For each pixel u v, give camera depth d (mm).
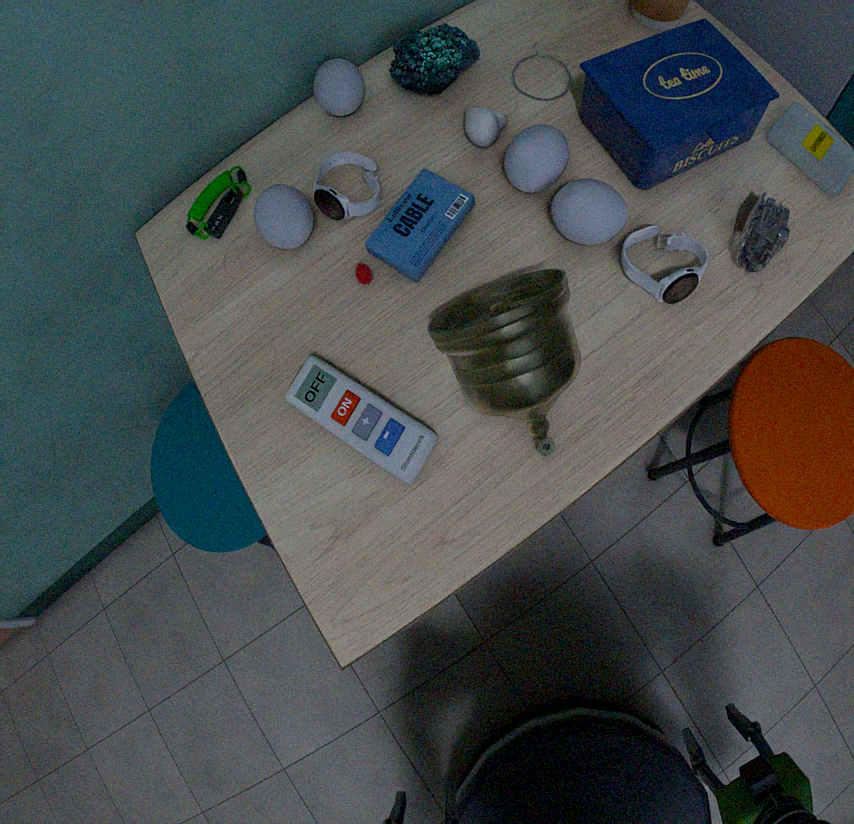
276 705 1175
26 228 506
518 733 928
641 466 1174
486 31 610
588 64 484
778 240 459
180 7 428
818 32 486
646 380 483
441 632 1161
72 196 521
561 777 824
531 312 377
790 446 710
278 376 541
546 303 381
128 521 1253
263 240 582
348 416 496
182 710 1202
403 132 587
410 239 532
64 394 764
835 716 959
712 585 1088
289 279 564
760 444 720
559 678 1099
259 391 540
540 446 474
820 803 912
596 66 482
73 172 498
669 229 513
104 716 1226
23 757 1230
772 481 705
